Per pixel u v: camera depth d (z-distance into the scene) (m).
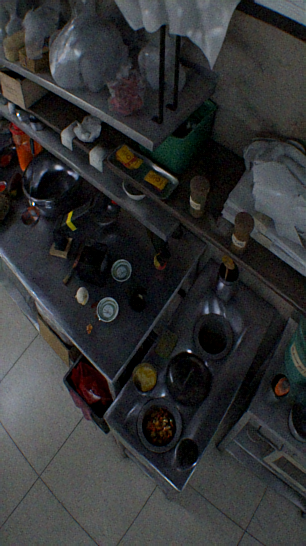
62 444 1.856
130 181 1.091
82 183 1.602
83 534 1.585
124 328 1.349
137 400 1.258
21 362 2.110
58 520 1.613
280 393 1.083
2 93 1.405
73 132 1.215
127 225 1.622
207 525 1.638
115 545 1.565
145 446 1.167
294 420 1.106
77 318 1.363
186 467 1.050
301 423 1.095
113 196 1.176
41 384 2.044
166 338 1.362
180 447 1.167
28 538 1.531
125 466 1.813
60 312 1.373
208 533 1.613
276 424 1.180
